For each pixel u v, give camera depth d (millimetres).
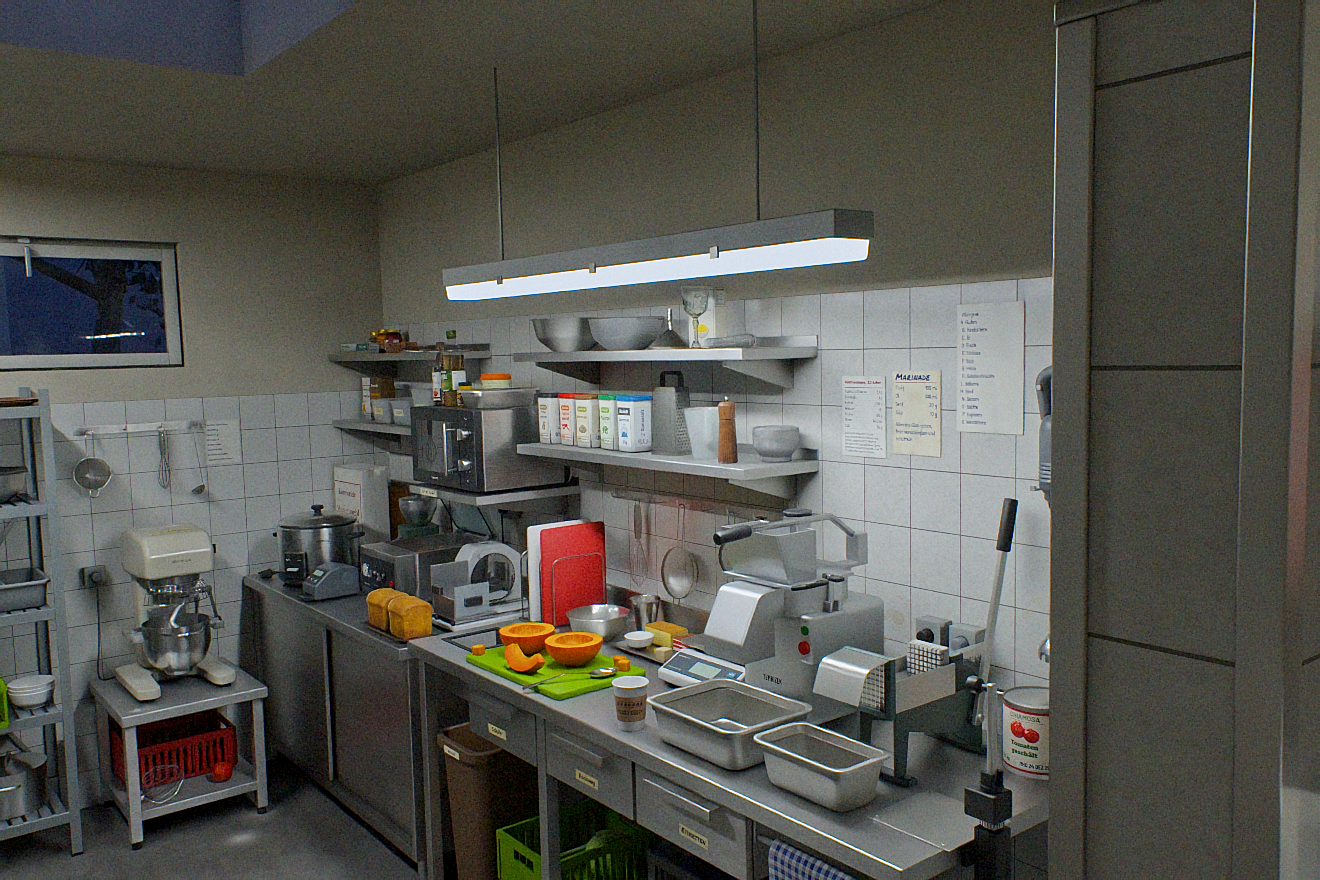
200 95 3248
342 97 3305
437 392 3983
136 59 2872
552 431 3614
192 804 4145
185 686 4294
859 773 2103
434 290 4654
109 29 2830
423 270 4721
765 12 2558
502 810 3348
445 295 4578
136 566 4178
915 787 2226
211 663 4410
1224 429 543
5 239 4203
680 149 3294
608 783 2647
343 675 4076
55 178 4231
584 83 3194
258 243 4718
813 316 2912
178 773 4358
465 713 3668
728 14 2566
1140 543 582
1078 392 600
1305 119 507
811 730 2318
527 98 3367
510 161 4079
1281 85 509
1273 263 517
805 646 2438
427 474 3924
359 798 4021
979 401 2515
